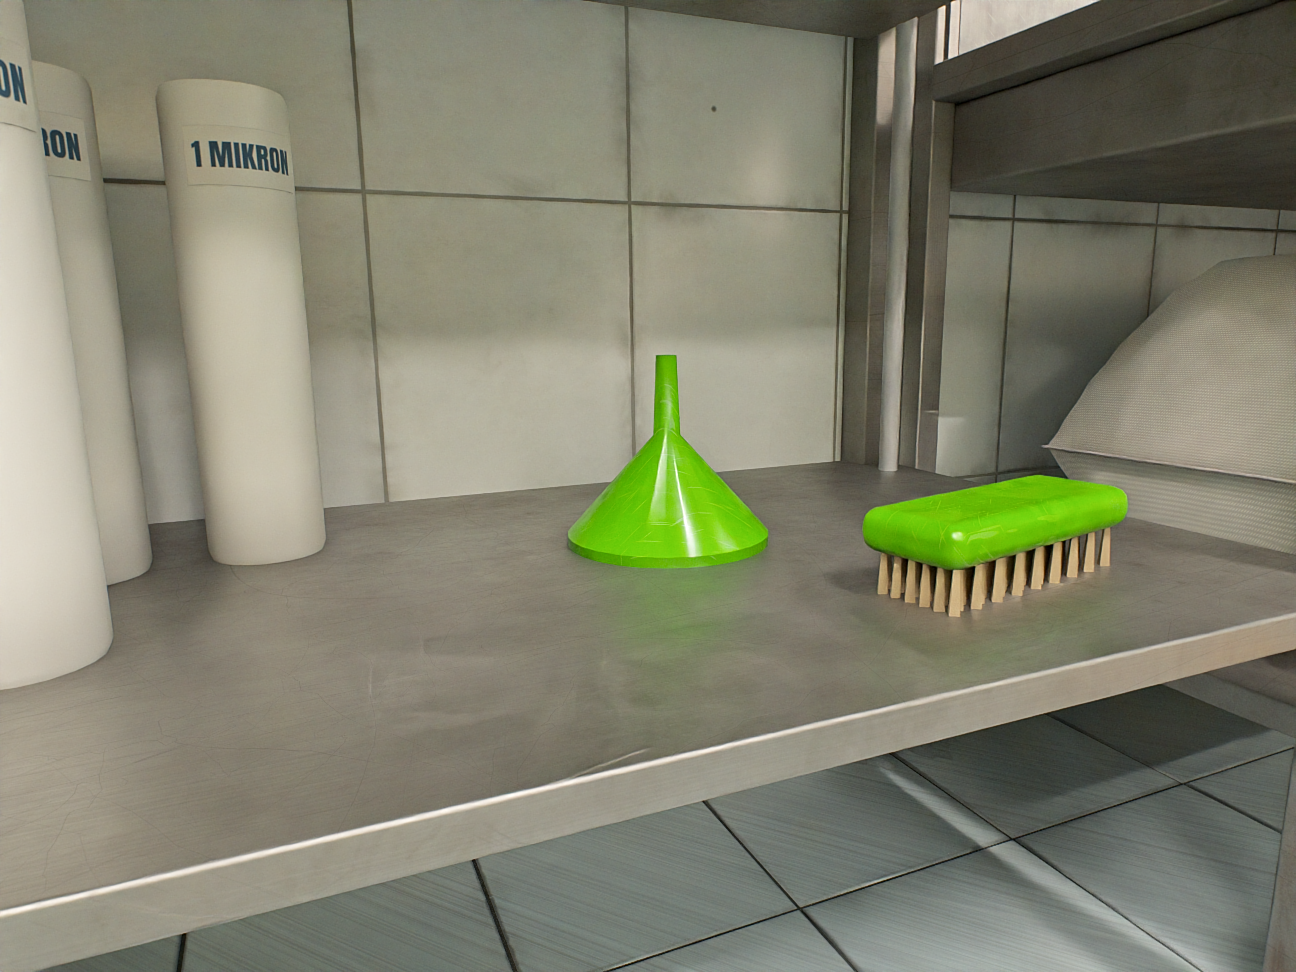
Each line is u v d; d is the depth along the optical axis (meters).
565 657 0.340
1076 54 0.610
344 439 0.624
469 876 0.649
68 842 0.223
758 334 0.744
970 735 0.856
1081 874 0.642
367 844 0.229
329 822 0.230
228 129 0.432
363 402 0.625
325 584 0.439
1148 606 0.390
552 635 0.364
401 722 0.287
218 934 0.591
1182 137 0.568
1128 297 0.912
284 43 0.566
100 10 0.525
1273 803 0.732
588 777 0.252
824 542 0.508
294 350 0.472
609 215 0.673
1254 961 0.555
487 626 0.376
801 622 0.376
